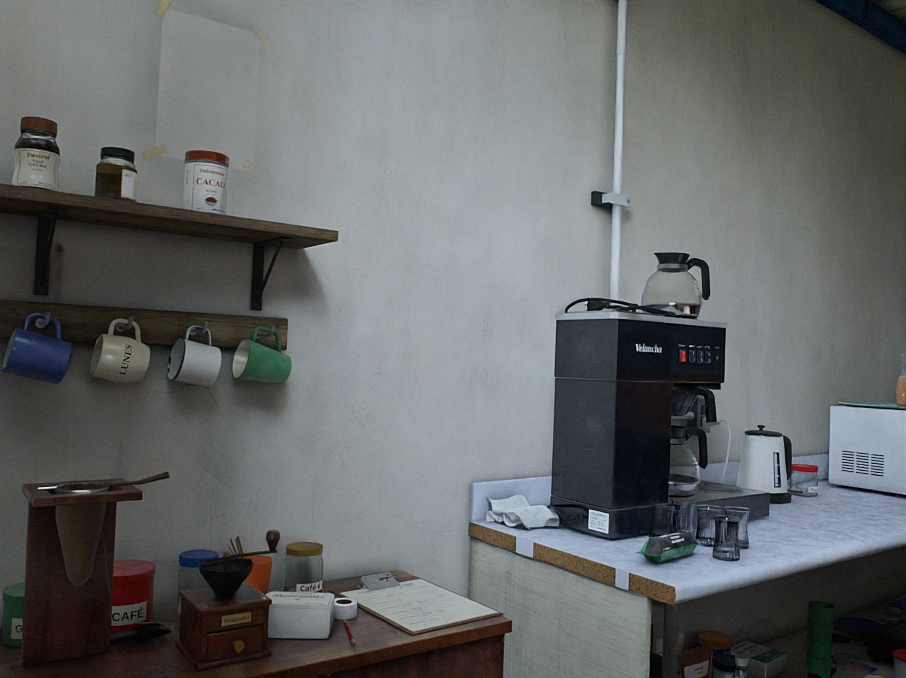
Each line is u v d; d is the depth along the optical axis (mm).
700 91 2598
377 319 1859
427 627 1478
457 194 1999
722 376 2090
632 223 2395
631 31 2395
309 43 1754
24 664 1185
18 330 1334
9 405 1401
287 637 1400
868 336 3278
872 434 2729
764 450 2466
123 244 1519
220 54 1633
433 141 1955
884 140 3370
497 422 2076
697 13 2591
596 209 2301
